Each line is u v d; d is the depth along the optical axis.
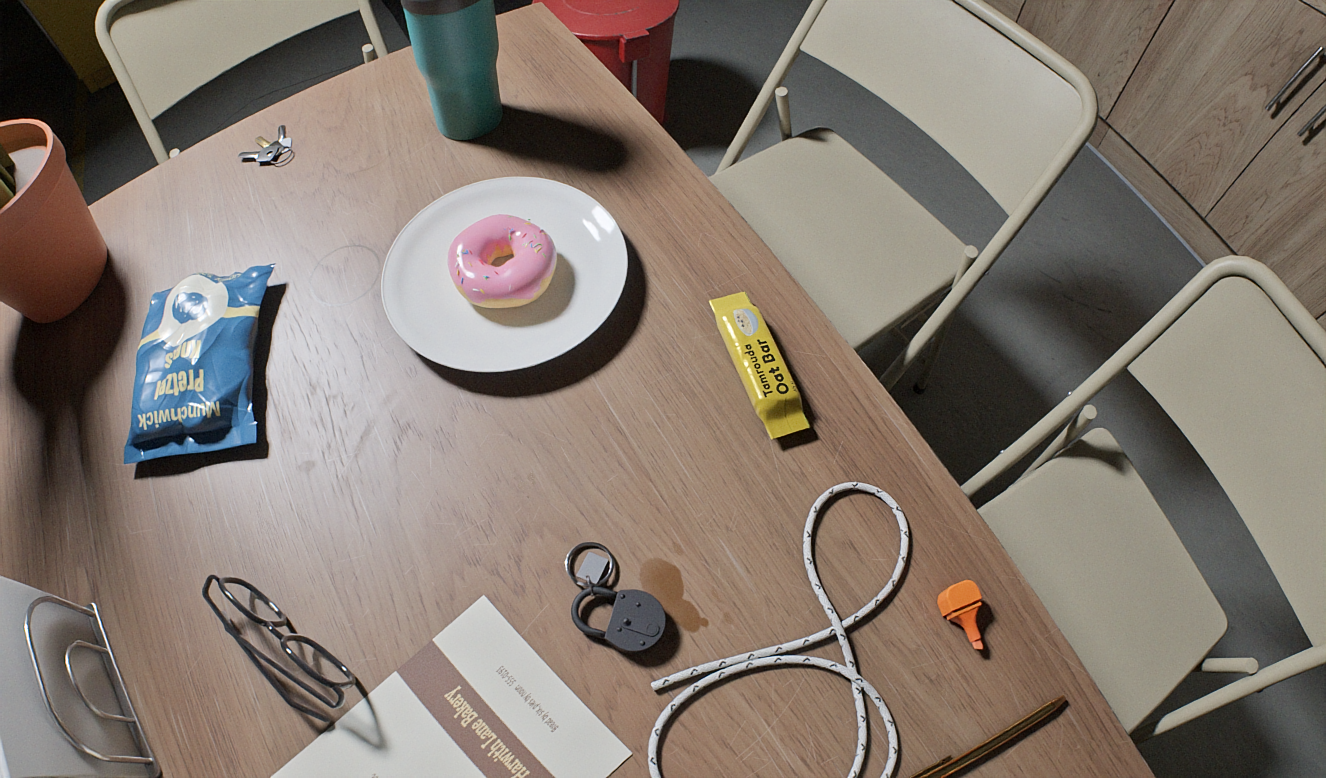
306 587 0.455
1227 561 1.236
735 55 1.909
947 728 0.425
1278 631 1.158
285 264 0.586
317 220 0.611
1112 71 1.568
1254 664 0.623
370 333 0.553
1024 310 1.518
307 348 0.545
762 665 0.441
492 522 0.485
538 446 0.513
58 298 0.531
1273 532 0.615
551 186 0.608
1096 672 0.717
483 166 0.644
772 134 1.746
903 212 1.035
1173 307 0.671
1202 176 1.469
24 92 1.920
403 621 0.449
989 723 0.426
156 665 0.416
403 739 0.411
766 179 1.053
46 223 0.475
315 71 1.869
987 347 1.464
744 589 0.469
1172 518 1.283
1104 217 1.691
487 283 0.533
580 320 0.550
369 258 0.590
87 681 0.373
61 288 0.527
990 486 1.311
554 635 0.450
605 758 0.413
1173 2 1.310
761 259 0.600
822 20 0.938
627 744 0.419
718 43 1.936
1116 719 0.423
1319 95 1.124
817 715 0.430
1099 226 1.672
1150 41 1.421
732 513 0.494
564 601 0.461
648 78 1.452
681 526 0.489
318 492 0.488
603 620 0.456
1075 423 0.810
